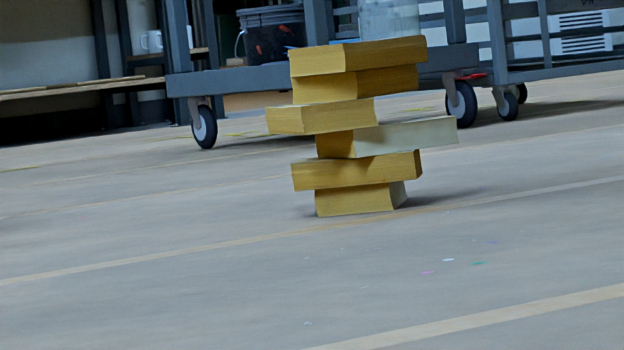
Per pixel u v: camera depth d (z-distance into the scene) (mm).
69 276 2154
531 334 1394
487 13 4644
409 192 2816
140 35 7745
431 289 1704
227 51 13447
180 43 4963
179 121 7030
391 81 2602
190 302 1799
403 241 2137
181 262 2173
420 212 2466
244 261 2110
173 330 1621
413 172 2534
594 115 4493
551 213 2271
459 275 1781
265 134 5415
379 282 1794
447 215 2390
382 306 1628
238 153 4540
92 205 3281
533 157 3278
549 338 1367
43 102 7514
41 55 7509
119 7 7628
